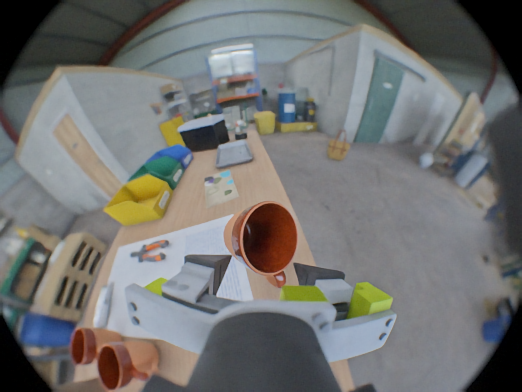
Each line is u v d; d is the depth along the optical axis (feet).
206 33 8.575
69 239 2.585
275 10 7.012
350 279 2.587
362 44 3.307
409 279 2.019
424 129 7.455
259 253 0.573
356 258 2.937
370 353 1.211
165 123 8.375
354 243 3.266
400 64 3.499
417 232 2.861
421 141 8.788
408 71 3.712
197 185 1.658
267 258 0.505
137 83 5.252
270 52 11.741
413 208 3.592
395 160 6.471
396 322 1.454
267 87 15.055
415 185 4.509
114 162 4.636
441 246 2.138
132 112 5.408
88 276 2.458
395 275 2.259
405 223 3.252
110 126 3.969
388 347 1.135
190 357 0.412
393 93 5.182
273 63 12.451
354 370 1.062
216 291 0.260
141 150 6.571
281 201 1.271
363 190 4.786
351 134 8.170
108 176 5.064
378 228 3.417
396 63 3.540
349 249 3.173
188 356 0.415
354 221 3.804
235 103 16.274
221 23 7.912
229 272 0.827
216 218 1.204
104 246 3.700
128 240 1.075
